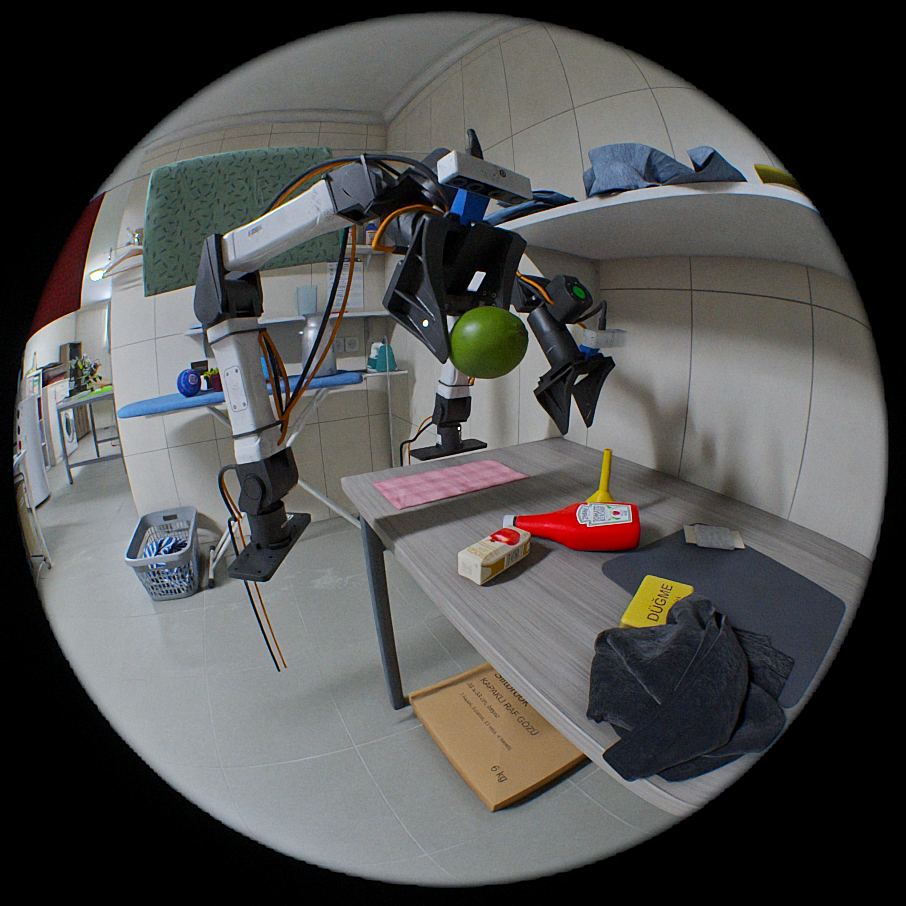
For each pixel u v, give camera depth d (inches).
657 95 20.02
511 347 11.78
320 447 87.56
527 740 32.58
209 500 76.69
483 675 42.70
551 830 22.41
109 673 32.86
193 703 35.60
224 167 24.68
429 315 12.51
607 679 10.92
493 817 25.41
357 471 93.56
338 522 91.11
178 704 34.32
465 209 11.89
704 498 27.09
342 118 65.70
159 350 63.52
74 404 100.61
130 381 61.33
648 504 26.92
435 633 55.66
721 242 19.59
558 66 27.96
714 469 28.30
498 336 11.57
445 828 24.10
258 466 19.20
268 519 20.69
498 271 13.63
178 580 56.20
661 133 22.80
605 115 27.11
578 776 29.51
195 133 48.36
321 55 35.82
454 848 21.10
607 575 18.92
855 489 15.28
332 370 69.10
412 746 35.60
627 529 20.10
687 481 30.68
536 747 31.50
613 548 20.63
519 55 31.74
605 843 17.78
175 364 66.27
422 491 30.47
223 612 56.13
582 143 31.43
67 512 81.58
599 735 9.82
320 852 17.59
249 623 54.57
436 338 12.60
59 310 16.89
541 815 24.90
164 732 27.98
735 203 12.13
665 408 32.12
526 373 48.78
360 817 24.79
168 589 55.51
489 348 11.68
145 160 43.38
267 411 19.85
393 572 71.74
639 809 21.90
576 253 32.60
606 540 20.49
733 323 24.24
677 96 17.87
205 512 76.68
